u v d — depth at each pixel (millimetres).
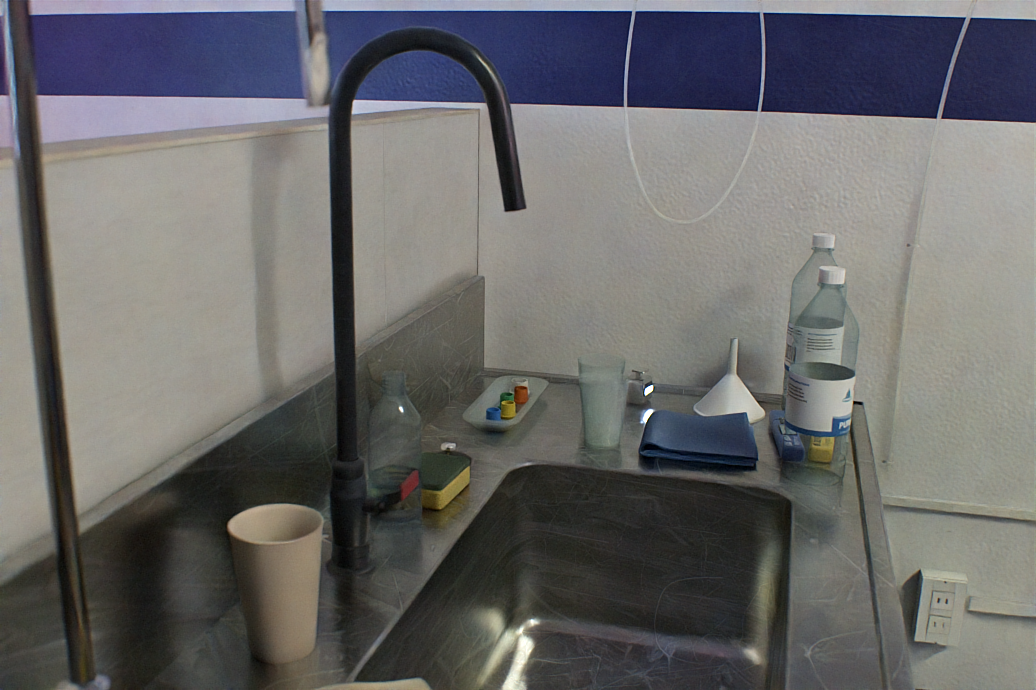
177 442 904
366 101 1725
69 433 760
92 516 762
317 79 572
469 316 1626
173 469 855
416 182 1427
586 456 1365
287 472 1055
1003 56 1459
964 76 1479
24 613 685
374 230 1298
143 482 828
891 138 1526
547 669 1299
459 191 1615
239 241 979
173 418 895
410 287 1440
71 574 613
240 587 865
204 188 912
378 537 1117
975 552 1643
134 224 817
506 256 1728
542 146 1667
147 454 861
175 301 883
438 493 1184
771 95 1556
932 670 1711
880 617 943
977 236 1528
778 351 1648
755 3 1529
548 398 1594
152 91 1823
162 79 1812
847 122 1537
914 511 1653
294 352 1111
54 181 721
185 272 894
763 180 1590
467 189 1654
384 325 1358
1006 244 1520
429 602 1037
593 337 1723
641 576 1346
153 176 836
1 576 668
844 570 1059
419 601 1007
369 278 1295
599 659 1323
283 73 1750
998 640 1668
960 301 1557
